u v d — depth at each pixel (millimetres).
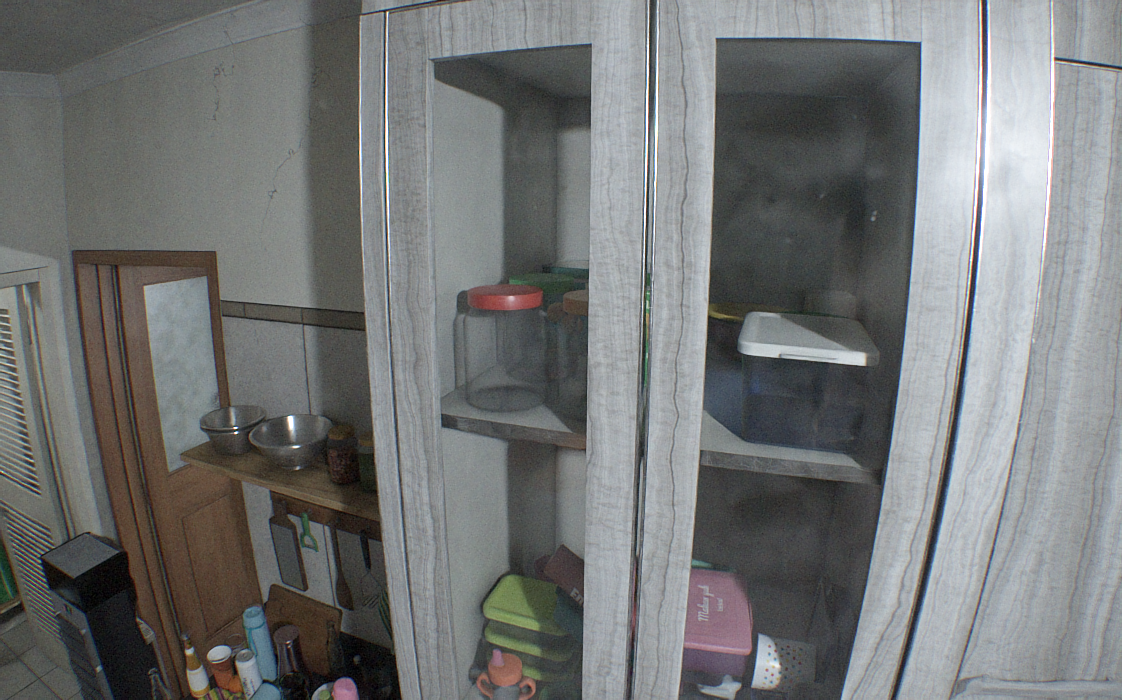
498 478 1078
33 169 1787
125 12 1305
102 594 1817
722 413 807
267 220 1575
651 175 1212
